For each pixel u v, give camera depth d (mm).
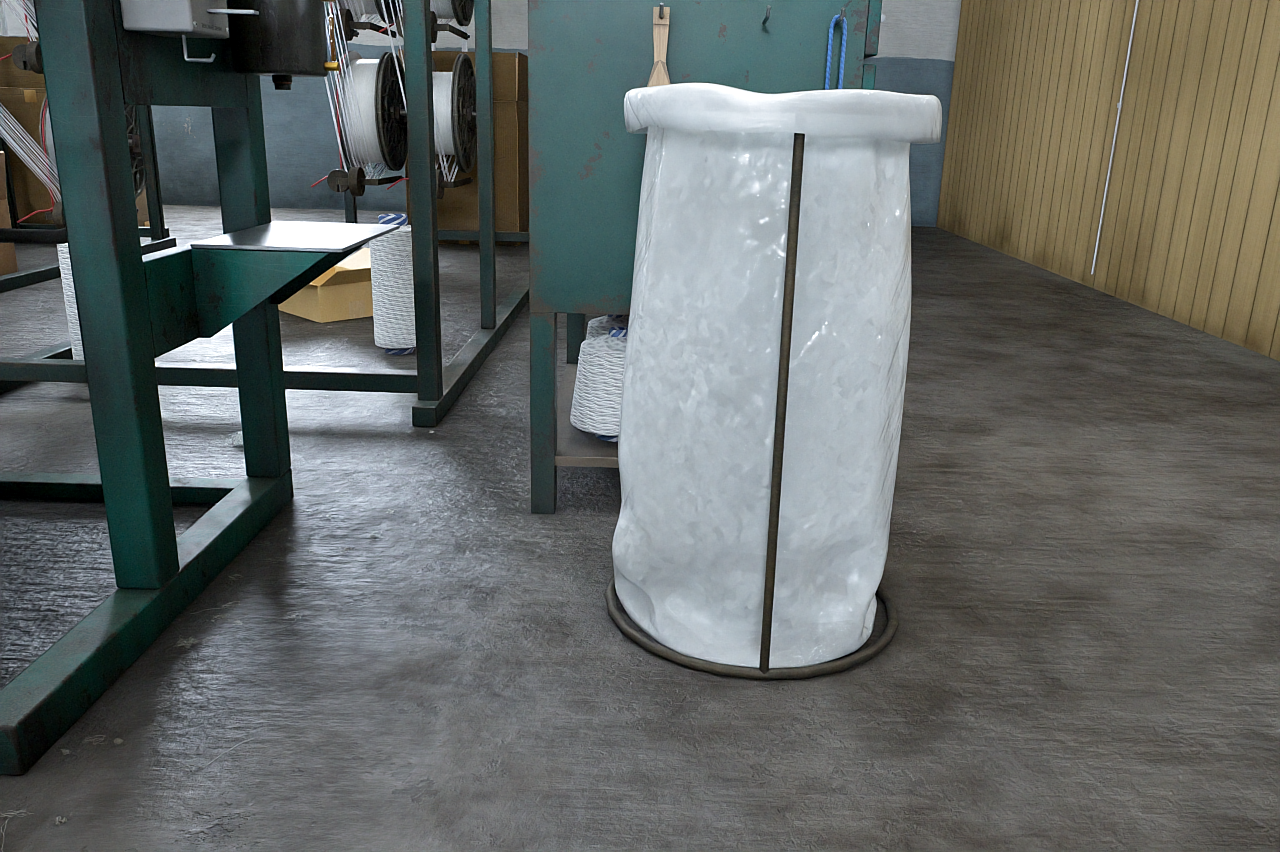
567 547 1341
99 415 1027
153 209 3967
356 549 1318
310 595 1189
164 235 4030
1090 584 1274
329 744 911
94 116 939
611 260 1341
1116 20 3554
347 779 864
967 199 5210
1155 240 3226
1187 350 2665
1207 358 2576
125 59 981
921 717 977
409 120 1717
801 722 964
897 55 5517
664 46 1230
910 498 1552
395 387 1902
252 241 1160
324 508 1450
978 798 862
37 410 1875
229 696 981
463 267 3764
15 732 844
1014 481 1639
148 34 1023
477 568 1272
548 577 1253
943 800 858
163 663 1036
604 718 962
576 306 1361
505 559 1300
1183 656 1105
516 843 793
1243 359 2576
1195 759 923
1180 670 1076
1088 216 3735
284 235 1223
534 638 1105
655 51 1232
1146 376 2369
